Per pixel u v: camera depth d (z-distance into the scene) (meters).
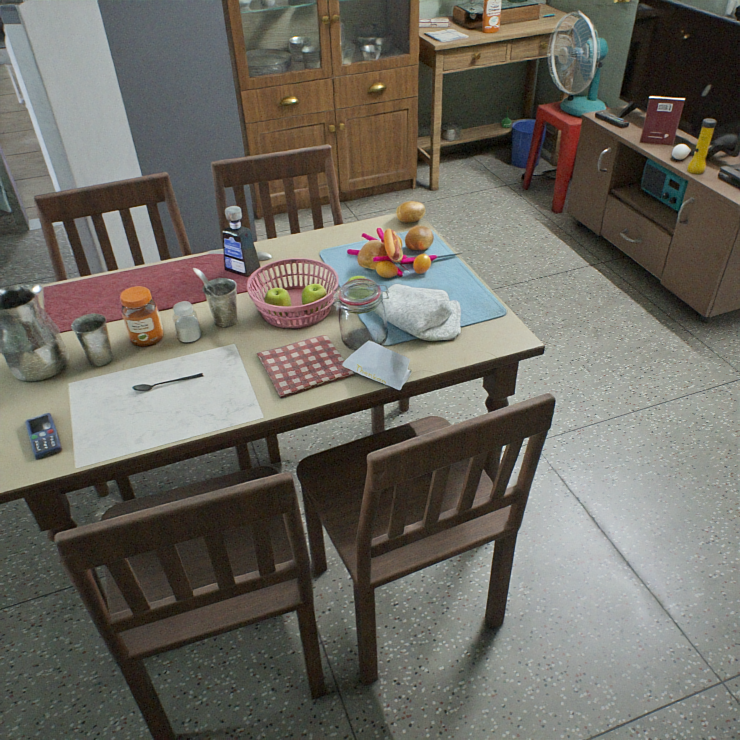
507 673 1.844
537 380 2.719
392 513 1.389
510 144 4.433
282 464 2.422
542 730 1.735
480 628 1.941
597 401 2.620
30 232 3.726
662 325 2.963
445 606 1.994
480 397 2.654
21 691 1.848
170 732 1.695
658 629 1.928
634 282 3.215
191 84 2.625
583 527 2.189
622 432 2.495
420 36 3.592
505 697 1.797
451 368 1.611
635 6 3.393
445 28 3.683
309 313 1.711
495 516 1.677
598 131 3.227
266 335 1.726
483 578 2.060
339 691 1.820
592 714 1.761
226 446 1.577
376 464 1.230
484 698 1.796
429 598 2.015
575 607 1.982
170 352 1.685
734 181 2.682
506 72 4.184
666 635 1.914
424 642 1.914
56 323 1.781
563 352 2.845
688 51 2.866
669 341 2.880
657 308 3.057
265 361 1.633
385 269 1.871
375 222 2.147
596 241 3.501
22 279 3.375
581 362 2.794
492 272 3.314
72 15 2.082
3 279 3.379
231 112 2.805
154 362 1.658
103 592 1.719
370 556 1.469
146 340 1.689
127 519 1.141
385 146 3.764
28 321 1.539
